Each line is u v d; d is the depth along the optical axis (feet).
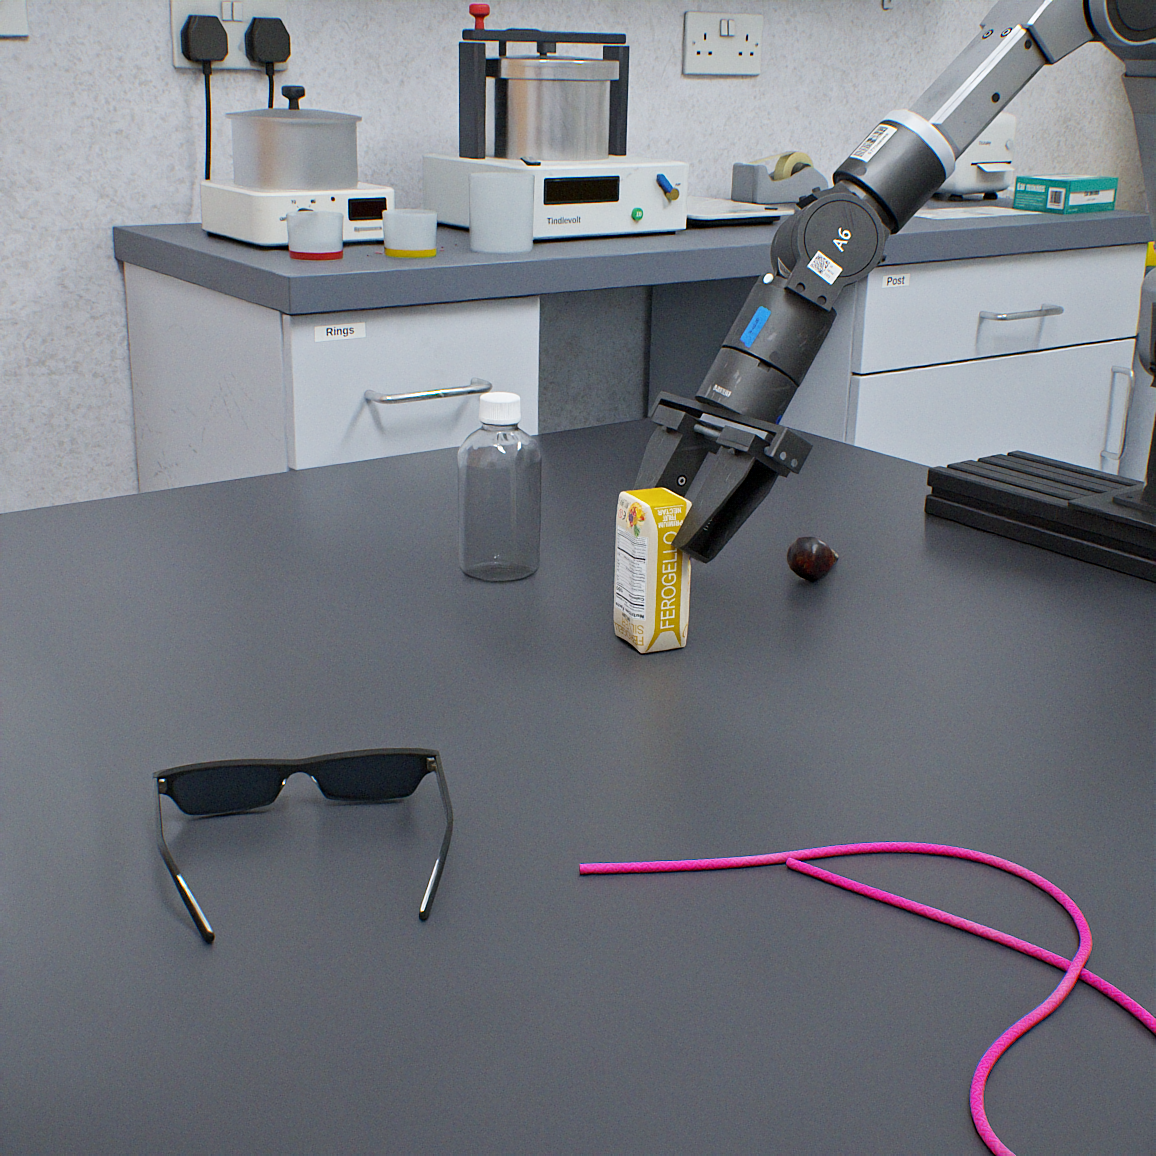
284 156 5.648
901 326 6.824
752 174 7.661
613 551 4.141
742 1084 2.027
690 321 7.584
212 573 3.898
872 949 2.337
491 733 3.033
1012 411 7.412
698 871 2.544
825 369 6.909
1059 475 4.459
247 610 3.653
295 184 5.681
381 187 5.874
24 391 6.185
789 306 3.374
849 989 2.236
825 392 6.932
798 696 3.241
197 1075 2.021
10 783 2.790
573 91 6.157
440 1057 2.066
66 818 2.670
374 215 5.800
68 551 4.037
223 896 2.439
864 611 3.742
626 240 6.174
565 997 2.201
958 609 3.770
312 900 2.433
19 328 6.111
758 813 2.741
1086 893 2.509
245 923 2.366
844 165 3.437
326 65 6.557
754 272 6.192
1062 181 7.897
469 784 2.823
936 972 2.283
